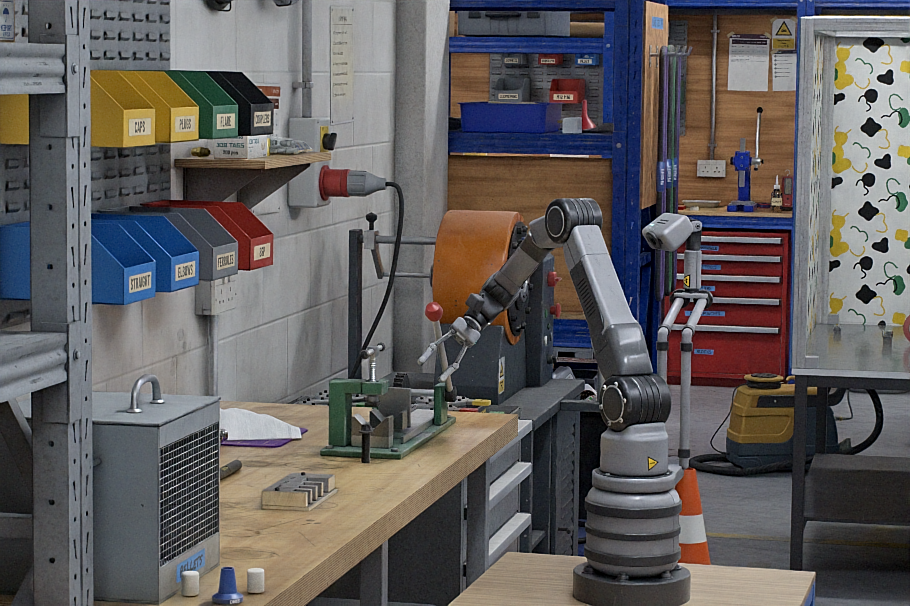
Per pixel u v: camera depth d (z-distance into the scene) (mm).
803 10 11227
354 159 6109
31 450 2882
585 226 3976
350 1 6017
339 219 5983
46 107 2798
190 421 3092
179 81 4208
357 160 6140
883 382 6898
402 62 6509
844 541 7775
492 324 5755
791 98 11817
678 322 11540
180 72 4360
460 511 4823
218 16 4969
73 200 2830
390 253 6526
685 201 11924
